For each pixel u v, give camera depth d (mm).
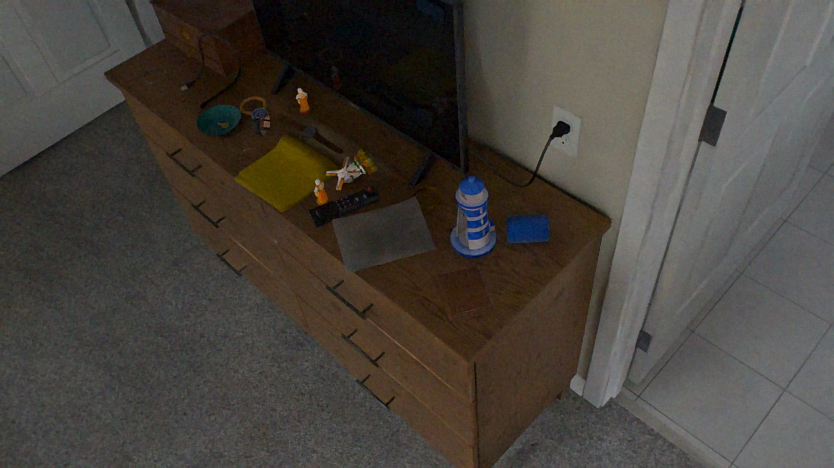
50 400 2292
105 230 2748
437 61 1385
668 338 2111
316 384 2248
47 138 3049
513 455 2049
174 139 1958
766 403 2084
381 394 2027
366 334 1765
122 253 2666
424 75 1447
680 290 1855
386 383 1914
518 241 1483
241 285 2523
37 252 2705
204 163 1885
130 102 2064
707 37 1124
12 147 2952
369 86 1638
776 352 2185
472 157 1675
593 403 2116
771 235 2467
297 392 2235
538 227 1462
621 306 1696
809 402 2075
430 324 1392
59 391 2310
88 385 2315
